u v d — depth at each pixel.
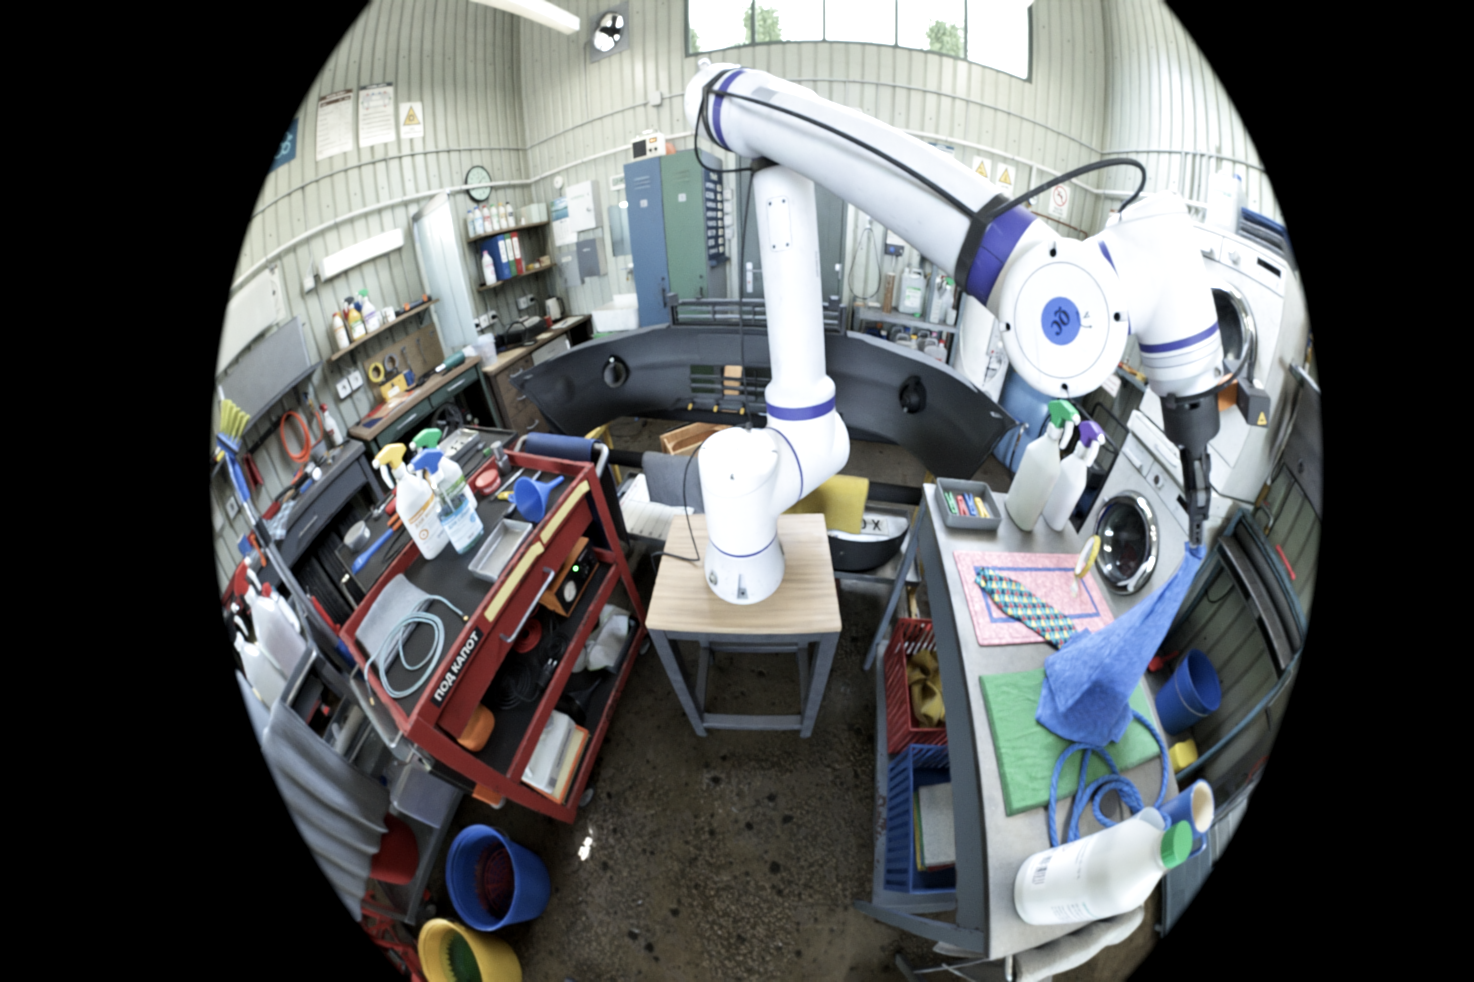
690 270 2.142
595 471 0.864
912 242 0.272
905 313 2.255
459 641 0.439
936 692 0.934
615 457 1.183
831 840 0.816
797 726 1.003
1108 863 0.112
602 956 0.491
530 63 1.671
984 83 1.416
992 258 0.208
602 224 2.448
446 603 0.528
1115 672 0.312
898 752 0.838
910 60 1.482
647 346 1.318
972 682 0.430
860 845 0.795
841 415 1.293
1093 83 1.061
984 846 0.265
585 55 1.677
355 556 0.538
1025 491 0.642
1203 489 0.162
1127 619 0.281
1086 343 0.158
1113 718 0.292
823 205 2.157
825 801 0.912
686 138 2.041
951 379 0.955
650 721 1.110
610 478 1.056
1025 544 0.630
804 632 0.667
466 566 0.609
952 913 0.577
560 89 1.839
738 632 0.667
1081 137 1.341
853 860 0.762
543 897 0.558
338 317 0.912
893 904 0.539
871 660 1.215
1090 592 0.506
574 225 2.376
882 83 1.601
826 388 0.659
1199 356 0.145
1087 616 0.469
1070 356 0.170
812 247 0.554
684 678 0.816
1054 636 0.450
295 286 0.574
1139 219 0.156
